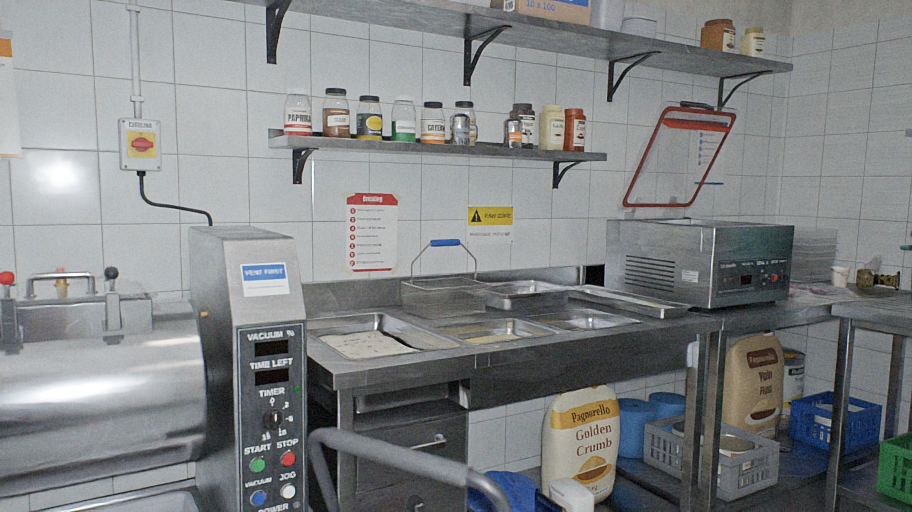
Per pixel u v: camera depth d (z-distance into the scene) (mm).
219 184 1964
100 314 1392
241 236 1510
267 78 2003
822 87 3186
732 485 2367
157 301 1554
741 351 2771
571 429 2259
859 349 3094
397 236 2293
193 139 1913
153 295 1904
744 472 2404
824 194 3200
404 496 1656
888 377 2992
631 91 2795
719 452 2469
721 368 2239
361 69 2156
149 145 1758
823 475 2662
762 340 2858
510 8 2163
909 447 2577
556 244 2674
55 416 1310
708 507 2290
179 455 1496
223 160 1963
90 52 1758
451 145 2135
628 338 1951
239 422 1423
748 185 3279
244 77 1968
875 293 2789
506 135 2283
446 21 2099
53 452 1324
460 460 1732
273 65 2008
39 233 1744
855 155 3069
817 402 3092
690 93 2986
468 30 2216
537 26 2143
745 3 3112
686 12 2914
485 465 2609
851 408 3139
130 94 1817
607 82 2719
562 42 2374
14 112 1684
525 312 2220
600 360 1966
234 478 1445
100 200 1808
